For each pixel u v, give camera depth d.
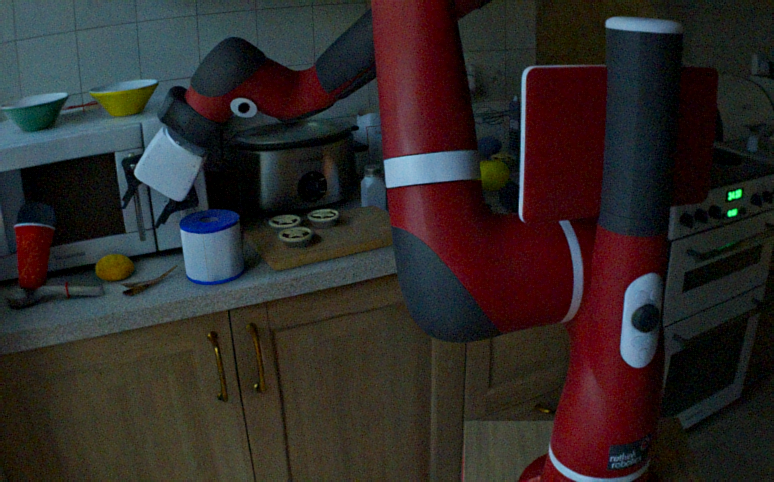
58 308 1.062
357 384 1.346
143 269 1.216
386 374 1.370
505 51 1.946
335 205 1.535
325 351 1.289
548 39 1.996
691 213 1.619
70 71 1.446
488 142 1.871
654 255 0.667
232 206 1.418
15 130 1.219
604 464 0.728
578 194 0.685
